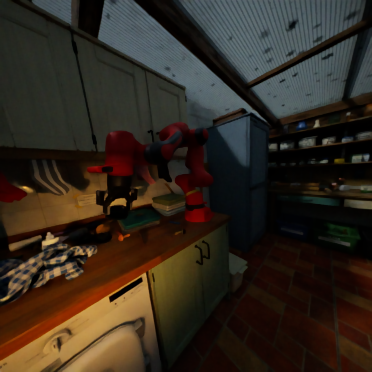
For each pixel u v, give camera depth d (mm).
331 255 1334
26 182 641
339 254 1339
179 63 916
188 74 1017
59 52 466
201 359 655
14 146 414
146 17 648
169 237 592
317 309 847
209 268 742
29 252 540
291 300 913
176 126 559
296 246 1515
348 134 1457
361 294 924
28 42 421
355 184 1478
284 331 745
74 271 409
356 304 862
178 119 864
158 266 489
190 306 649
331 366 606
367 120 1302
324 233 1439
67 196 748
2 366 262
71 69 491
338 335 714
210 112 1609
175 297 572
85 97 537
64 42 473
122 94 622
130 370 417
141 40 756
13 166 610
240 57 881
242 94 1148
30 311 294
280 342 700
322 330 739
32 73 432
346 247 1339
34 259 396
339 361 621
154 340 530
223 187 1514
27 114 431
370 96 1297
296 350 666
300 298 923
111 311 405
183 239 566
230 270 945
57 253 469
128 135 375
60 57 469
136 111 673
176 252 513
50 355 315
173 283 557
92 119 546
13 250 546
